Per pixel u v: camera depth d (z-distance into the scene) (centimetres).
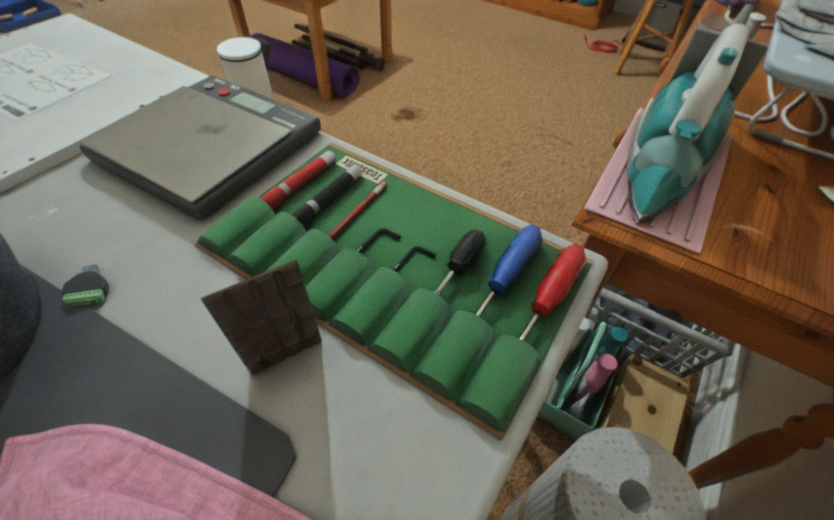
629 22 268.5
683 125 47.5
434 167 173.4
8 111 60.6
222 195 50.8
